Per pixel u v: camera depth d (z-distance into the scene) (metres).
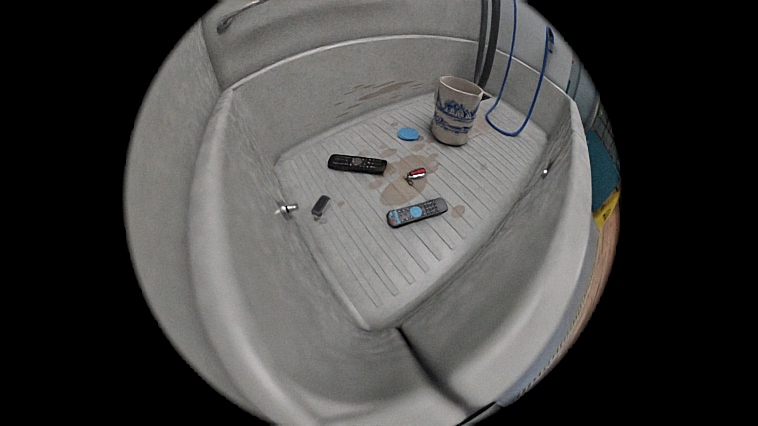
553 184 0.174
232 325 0.064
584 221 0.078
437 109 0.541
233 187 0.164
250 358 0.053
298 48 0.400
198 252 0.086
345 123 0.695
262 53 0.342
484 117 0.722
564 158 0.175
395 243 0.433
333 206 0.497
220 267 0.086
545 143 0.635
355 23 0.415
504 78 0.672
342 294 0.370
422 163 0.567
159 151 0.069
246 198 0.192
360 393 0.062
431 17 0.489
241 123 0.327
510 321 0.062
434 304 0.258
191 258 0.083
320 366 0.093
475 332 0.081
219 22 0.144
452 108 0.482
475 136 0.640
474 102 0.439
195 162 0.145
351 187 0.531
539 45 0.353
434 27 0.544
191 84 0.139
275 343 0.078
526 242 0.141
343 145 0.635
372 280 0.387
